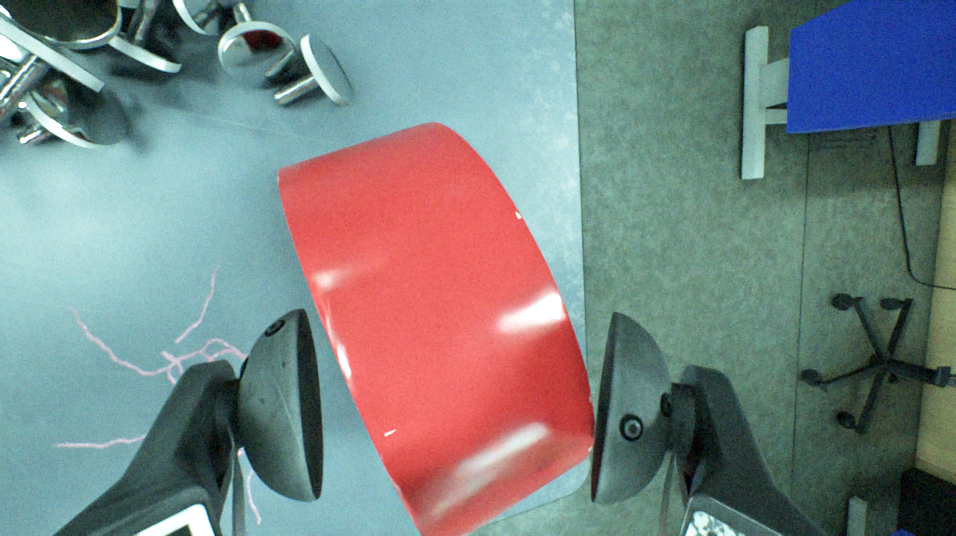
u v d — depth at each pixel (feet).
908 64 2.383
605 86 3.520
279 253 0.598
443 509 0.274
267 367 0.229
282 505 0.644
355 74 0.604
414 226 0.274
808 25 2.880
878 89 2.534
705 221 4.109
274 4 0.558
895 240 5.286
